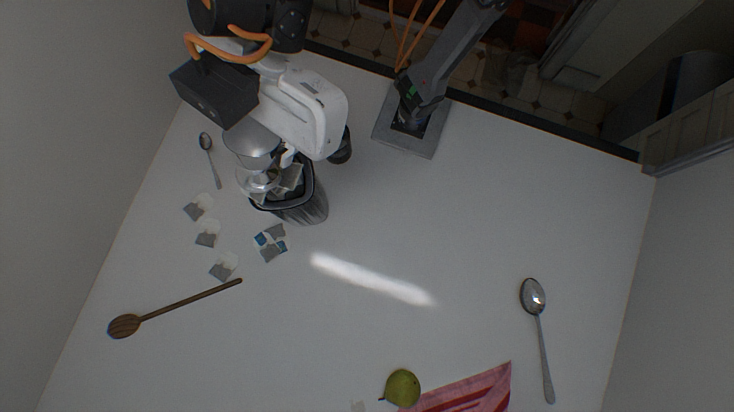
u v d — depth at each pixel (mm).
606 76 1606
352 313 811
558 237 842
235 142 492
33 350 720
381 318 809
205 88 350
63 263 722
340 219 847
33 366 733
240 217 847
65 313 769
